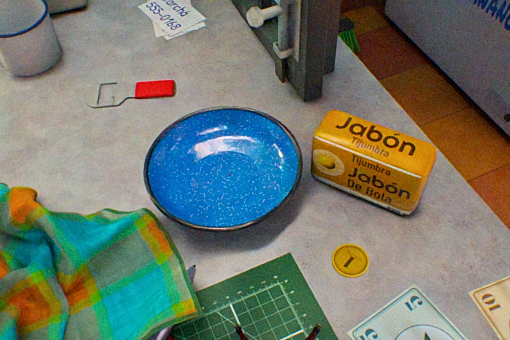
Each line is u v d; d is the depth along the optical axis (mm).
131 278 406
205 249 421
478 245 414
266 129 474
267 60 560
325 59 526
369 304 387
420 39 1863
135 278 405
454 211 434
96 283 404
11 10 562
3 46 521
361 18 2073
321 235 425
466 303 384
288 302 387
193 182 458
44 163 483
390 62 1906
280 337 371
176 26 600
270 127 471
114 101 527
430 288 393
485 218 429
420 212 435
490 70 1588
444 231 423
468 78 1696
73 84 548
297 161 440
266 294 391
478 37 1586
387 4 1979
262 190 448
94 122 513
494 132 1680
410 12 1861
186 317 359
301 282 396
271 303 387
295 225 431
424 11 1785
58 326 372
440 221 429
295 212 439
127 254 418
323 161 427
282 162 459
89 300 395
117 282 404
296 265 405
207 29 597
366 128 412
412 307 384
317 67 484
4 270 410
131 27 605
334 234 425
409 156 393
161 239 423
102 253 411
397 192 407
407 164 389
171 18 610
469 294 387
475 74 1657
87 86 545
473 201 439
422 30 1833
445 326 374
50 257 402
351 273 401
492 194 1533
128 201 453
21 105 532
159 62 565
